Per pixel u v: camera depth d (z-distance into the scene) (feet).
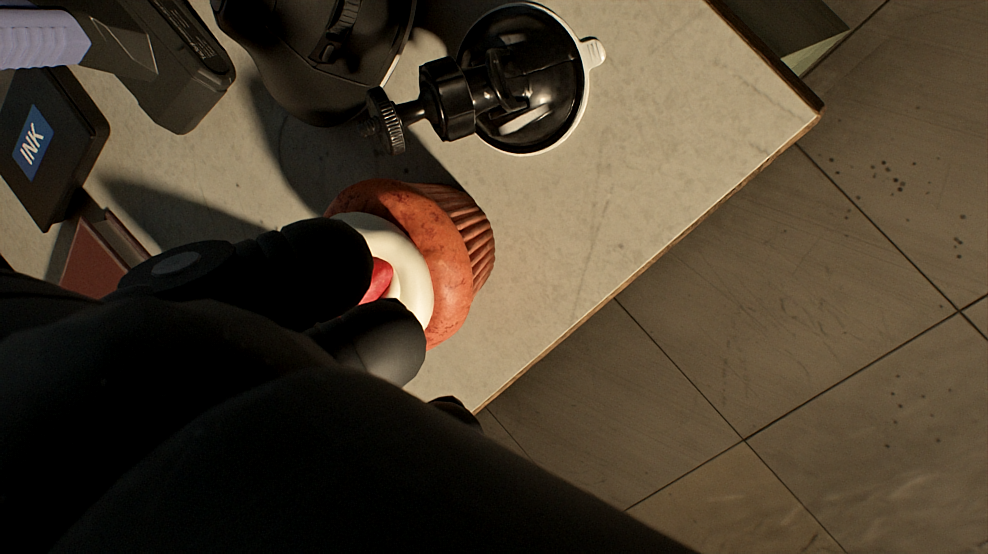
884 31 3.138
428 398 1.177
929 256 3.320
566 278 0.984
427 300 0.865
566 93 0.879
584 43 0.867
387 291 0.864
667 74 0.835
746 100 0.802
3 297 0.177
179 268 0.390
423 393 1.179
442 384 1.153
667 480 4.376
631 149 0.884
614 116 0.881
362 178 1.103
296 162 1.159
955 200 3.202
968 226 3.209
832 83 3.298
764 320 3.786
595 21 0.857
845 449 3.786
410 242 0.858
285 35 0.847
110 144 1.379
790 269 3.641
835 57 3.260
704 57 0.810
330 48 0.886
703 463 4.228
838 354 3.654
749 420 4.000
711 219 3.759
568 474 4.731
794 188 3.514
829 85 3.306
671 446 4.290
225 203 1.271
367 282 0.434
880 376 3.587
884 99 3.217
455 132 0.820
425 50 0.981
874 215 3.380
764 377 3.881
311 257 0.408
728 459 4.136
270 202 1.215
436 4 0.952
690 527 4.401
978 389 3.390
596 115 0.892
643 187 0.891
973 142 3.105
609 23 0.850
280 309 0.403
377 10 0.886
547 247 0.983
